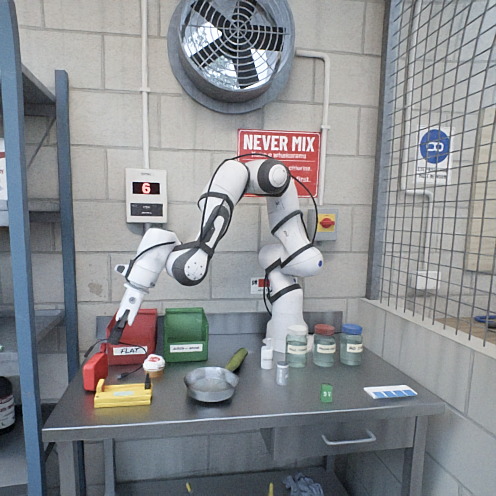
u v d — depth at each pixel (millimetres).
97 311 1385
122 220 1350
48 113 1239
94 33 1250
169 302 1418
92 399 924
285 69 1339
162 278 1401
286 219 1166
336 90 1394
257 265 1447
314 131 1404
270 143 1382
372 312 1421
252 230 1424
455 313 1604
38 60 1238
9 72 826
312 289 1494
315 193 1433
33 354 931
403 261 1533
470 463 954
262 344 1330
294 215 1163
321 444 926
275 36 1234
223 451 1540
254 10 1326
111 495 1392
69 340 1338
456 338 1018
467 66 1453
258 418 858
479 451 926
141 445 1485
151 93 1304
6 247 1308
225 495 1403
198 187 1372
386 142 1398
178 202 1369
